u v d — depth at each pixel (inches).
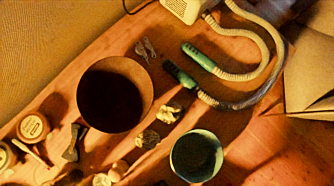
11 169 12.13
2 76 10.48
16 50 9.97
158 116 13.78
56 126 13.58
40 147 13.07
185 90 15.64
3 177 12.30
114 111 14.43
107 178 13.32
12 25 8.78
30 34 9.96
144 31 16.17
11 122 13.08
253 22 18.21
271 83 16.04
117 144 14.06
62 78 14.36
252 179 43.98
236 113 15.90
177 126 14.99
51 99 13.91
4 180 12.28
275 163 45.68
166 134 14.75
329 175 47.34
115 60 13.69
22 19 8.95
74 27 12.76
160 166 14.20
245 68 16.90
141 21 16.33
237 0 18.51
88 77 13.31
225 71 15.60
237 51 17.13
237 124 15.73
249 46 17.47
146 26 16.29
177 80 15.33
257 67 16.70
